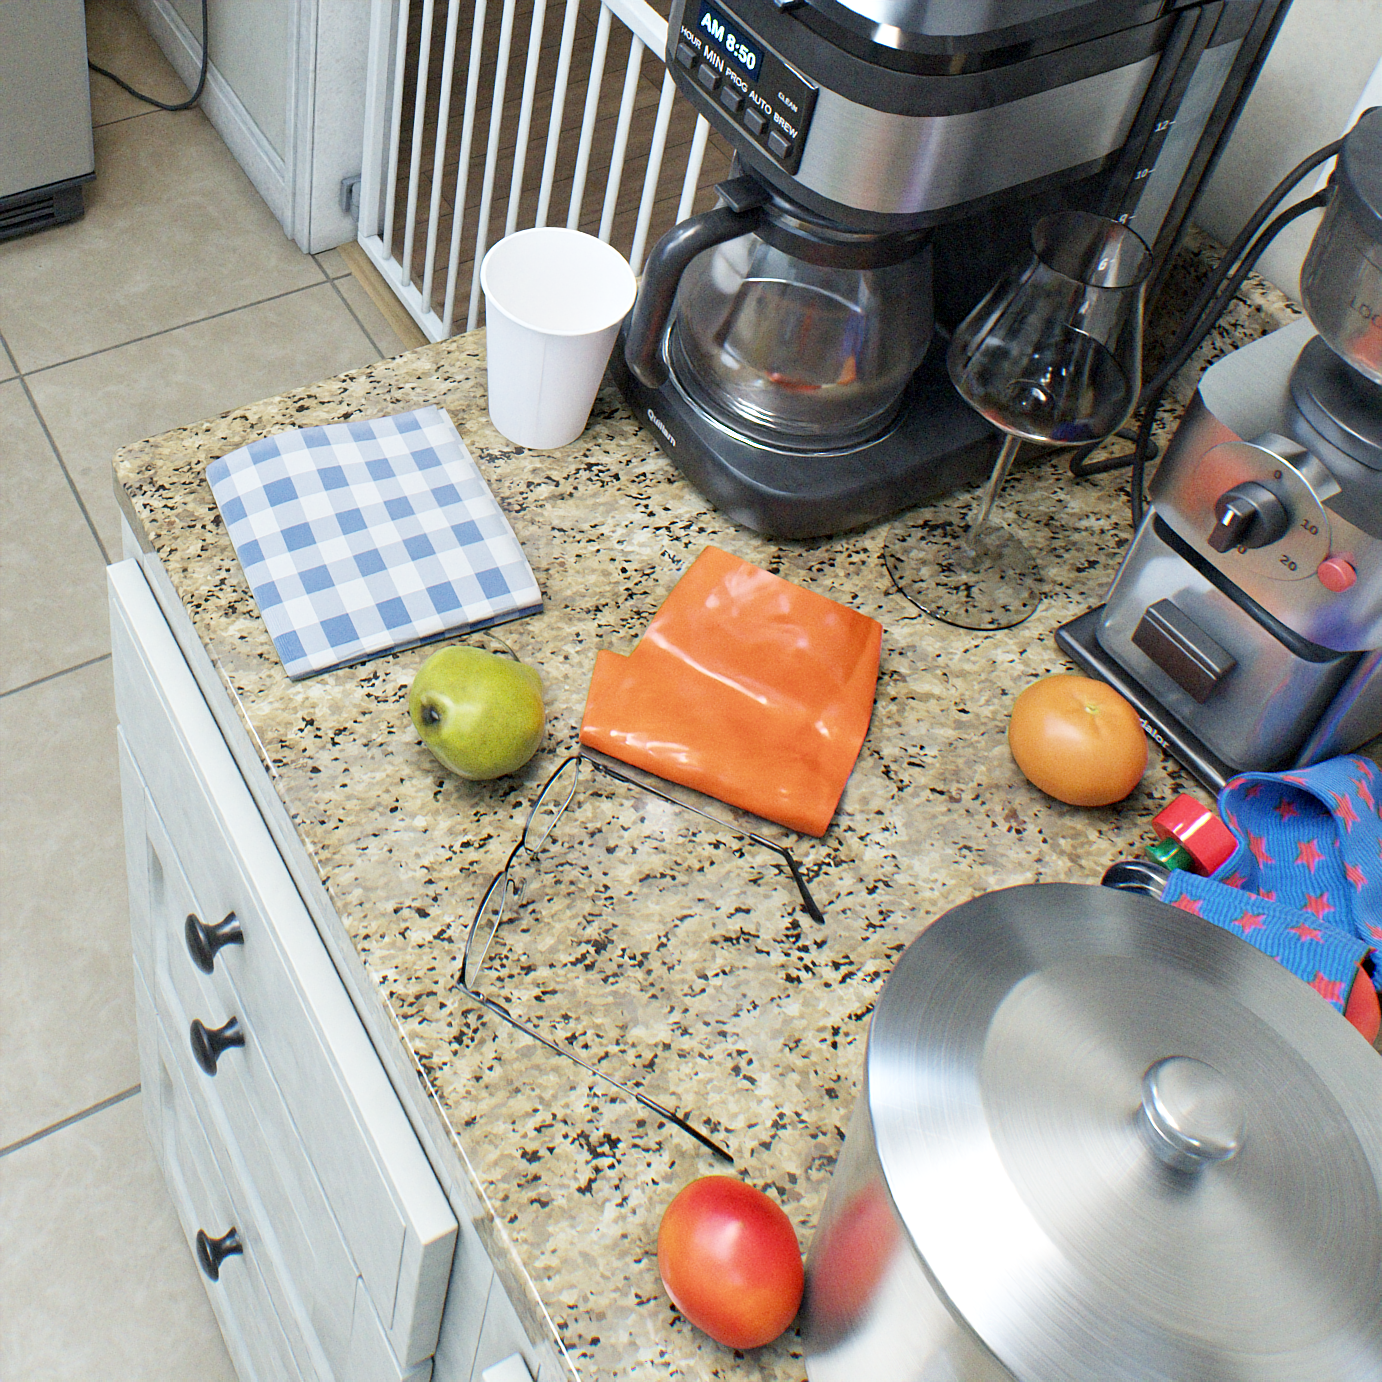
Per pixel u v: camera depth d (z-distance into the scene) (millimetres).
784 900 889
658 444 1109
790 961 866
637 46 1755
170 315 2497
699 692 965
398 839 908
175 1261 1609
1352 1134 610
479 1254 818
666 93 1728
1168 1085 594
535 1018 842
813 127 878
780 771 918
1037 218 1000
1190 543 890
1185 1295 572
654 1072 825
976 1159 602
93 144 2776
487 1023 840
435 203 2290
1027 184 907
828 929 878
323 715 960
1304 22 1016
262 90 2602
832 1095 820
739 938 874
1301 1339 565
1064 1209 589
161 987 1319
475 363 1158
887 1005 648
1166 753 956
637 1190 788
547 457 1099
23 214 2567
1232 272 1084
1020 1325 572
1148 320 1147
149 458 1092
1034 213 1001
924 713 970
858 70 844
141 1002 1421
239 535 1032
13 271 2558
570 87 2912
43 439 2322
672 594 1001
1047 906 674
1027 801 933
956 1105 615
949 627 1012
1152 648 925
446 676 906
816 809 905
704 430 1059
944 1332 599
